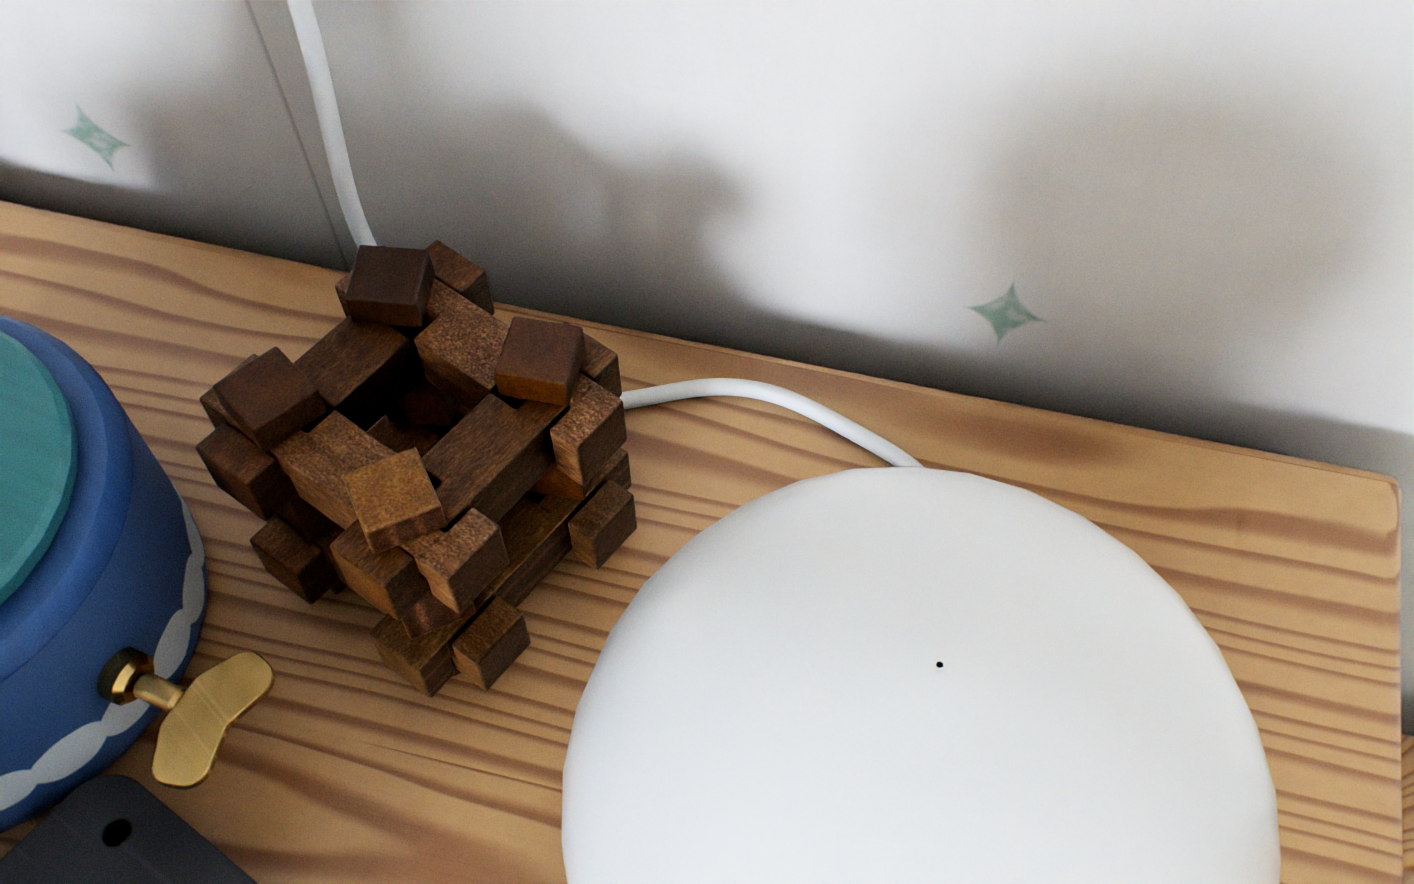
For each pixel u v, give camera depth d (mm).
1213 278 362
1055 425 391
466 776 342
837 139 355
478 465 311
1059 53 318
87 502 312
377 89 383
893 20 321
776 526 228
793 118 353
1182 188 341
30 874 323
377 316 328
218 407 320
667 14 336
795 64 338
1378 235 339
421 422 363
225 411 319
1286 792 337
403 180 411
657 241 404
